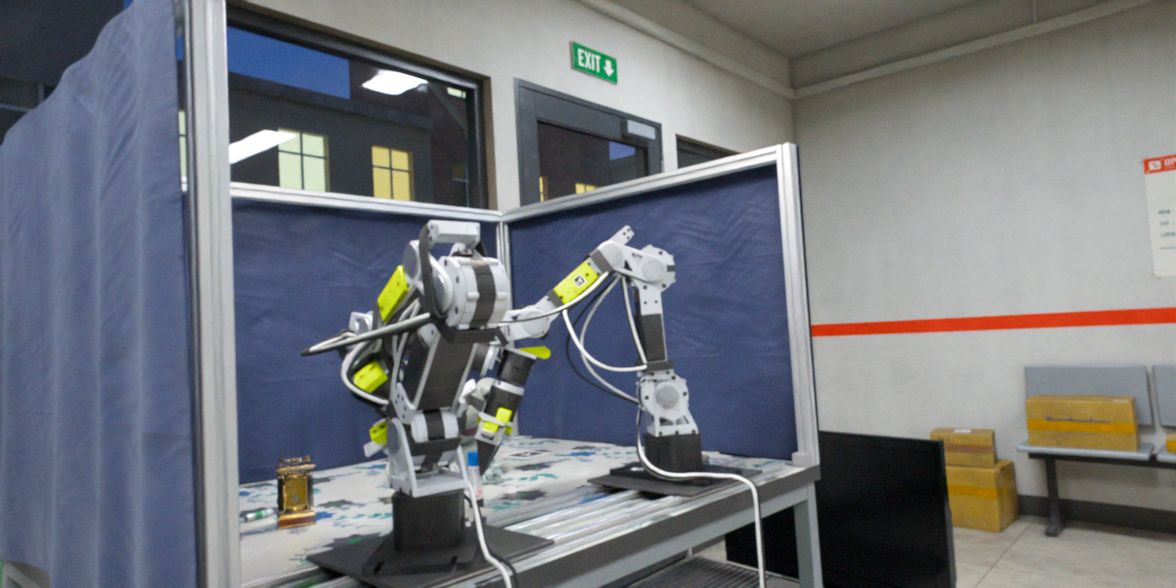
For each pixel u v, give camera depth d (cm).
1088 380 387.6
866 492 283.7
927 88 444.3
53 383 105.0
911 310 448.9
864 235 467.6
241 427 164.8
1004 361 416.4
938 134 440.0
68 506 94.9
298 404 174.1
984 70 424.5
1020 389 411.2
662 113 379.2
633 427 187.7
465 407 117.2
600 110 340.2
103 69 84.2
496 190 286.6
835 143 480.4
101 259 84.3
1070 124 397.5
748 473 132.3
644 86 368.7
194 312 69.3
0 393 129.8
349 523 122.7
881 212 461.0
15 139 116.1
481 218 212.0
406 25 260.1
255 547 111.2
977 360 425.2
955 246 433.3
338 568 89.8
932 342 441.0
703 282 173.6
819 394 485.7
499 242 218.6
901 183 453.4
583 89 331.9
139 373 76.2
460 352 91.6
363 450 184.2
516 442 203.6
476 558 90.2
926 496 266.2
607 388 194.3
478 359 128.9
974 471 386.5
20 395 113.5
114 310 81.9
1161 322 372.7
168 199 68.9
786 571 310.3
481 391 156.6
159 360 69.5
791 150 154.1
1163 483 372.6
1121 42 384.8
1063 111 399.6
